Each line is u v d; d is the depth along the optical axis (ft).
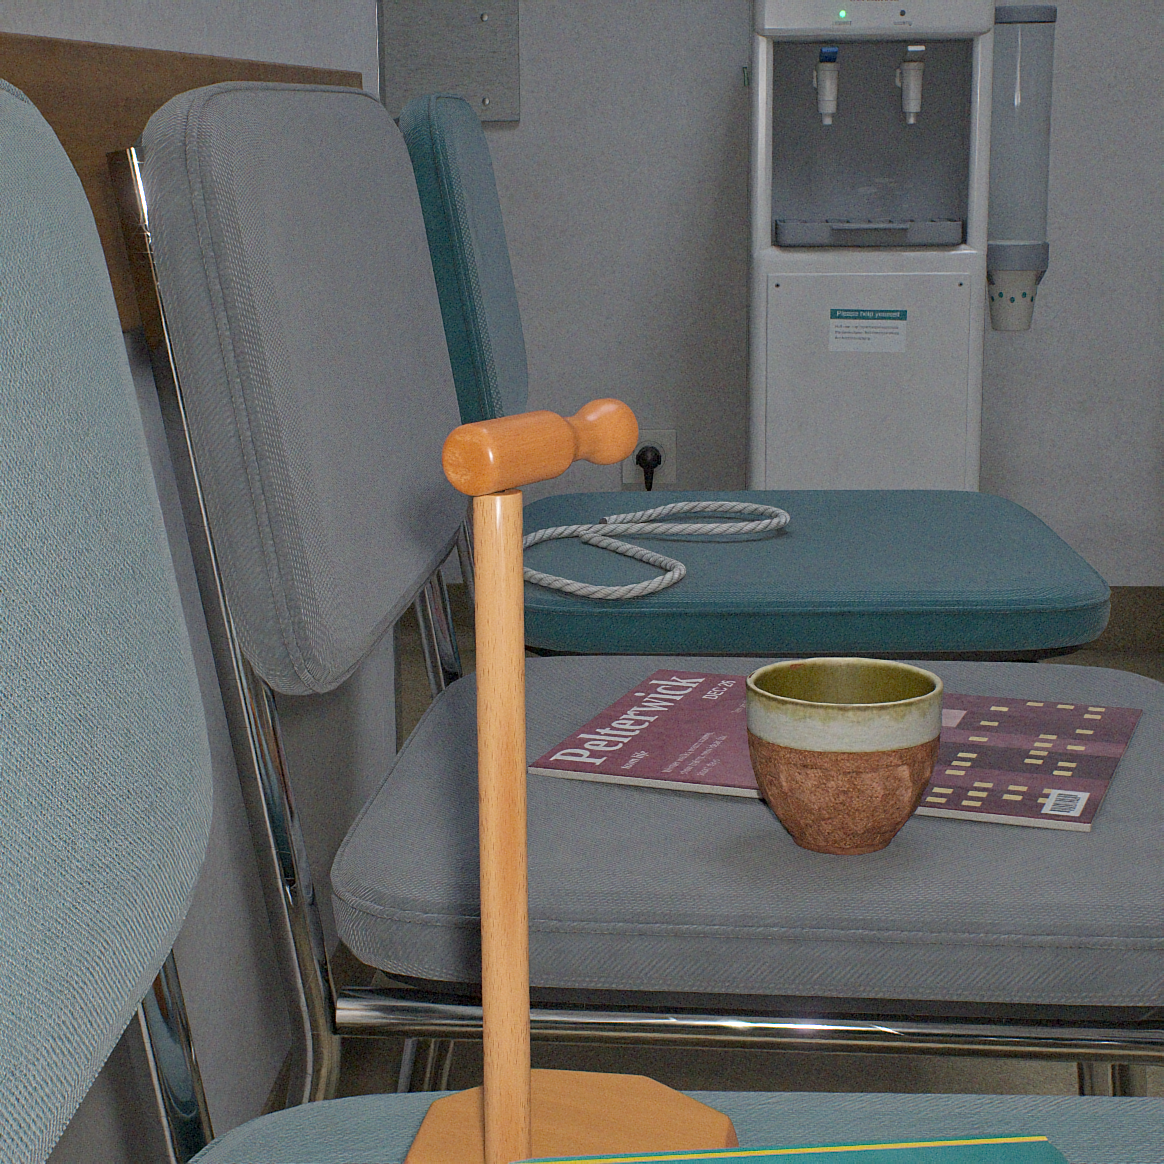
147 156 2.932
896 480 9.614
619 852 3.236
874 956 3.024
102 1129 3.911
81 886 1.867
